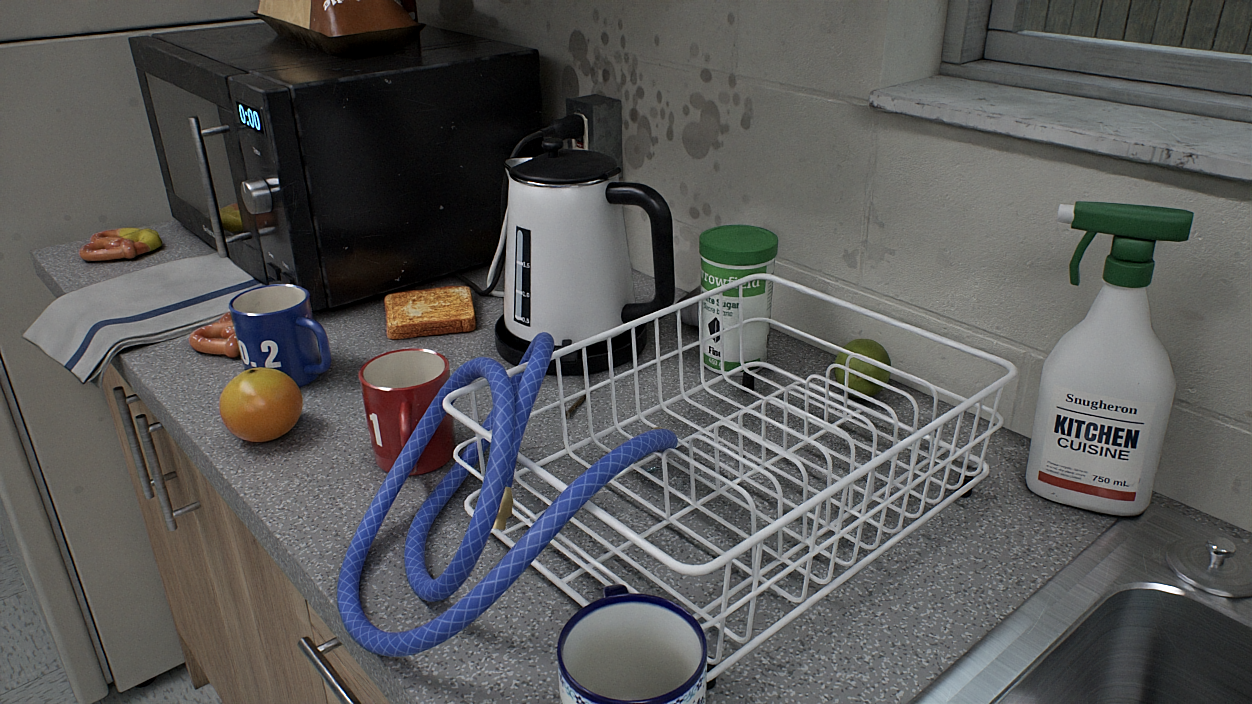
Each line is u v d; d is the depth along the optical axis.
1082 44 0.931
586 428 0.967
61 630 1.687
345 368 1.089
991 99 0.900
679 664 0.615
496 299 1.258
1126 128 0.797
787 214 1.099
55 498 1.605
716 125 1.142
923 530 0.815
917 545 0.797
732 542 0.803
